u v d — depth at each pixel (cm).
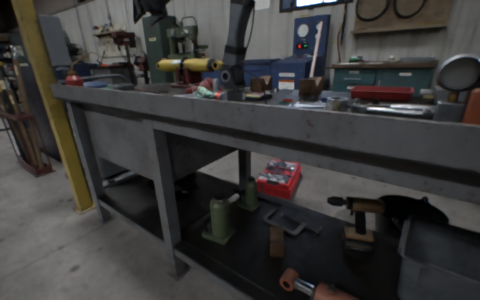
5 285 125.4
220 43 437.9
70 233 161.6
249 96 105.3
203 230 128.5
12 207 193.4
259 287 96.0
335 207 177.5
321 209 175.9
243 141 69.7
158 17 99.3
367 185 204.5
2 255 145.2
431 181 45.3
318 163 57.8
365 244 109.3
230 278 100.3
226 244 118.4
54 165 269.0
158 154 100.3
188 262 113.8
